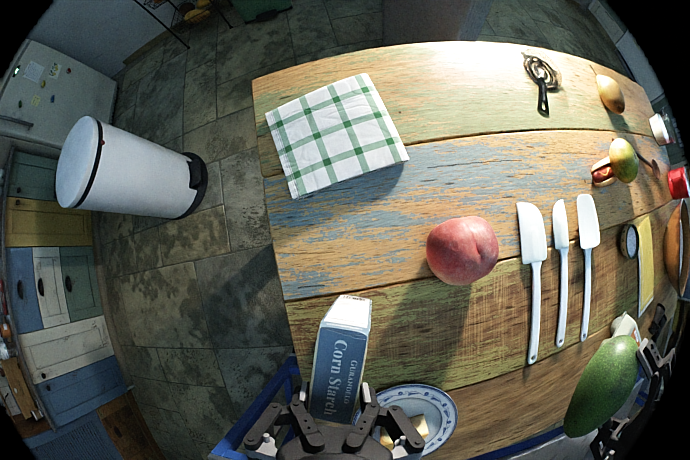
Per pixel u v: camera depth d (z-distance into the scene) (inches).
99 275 53.45
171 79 52.16
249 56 48.47
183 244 50.46
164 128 51.90
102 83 47.68
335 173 14.12
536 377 12.65
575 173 12.24
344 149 14.04
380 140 13.73
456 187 13.76
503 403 13.03
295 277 15.20
